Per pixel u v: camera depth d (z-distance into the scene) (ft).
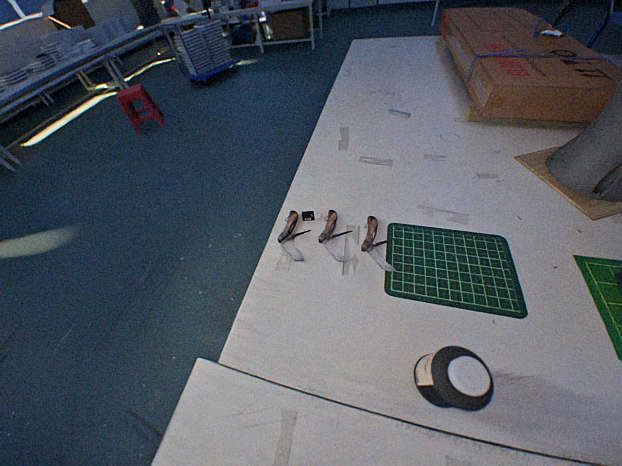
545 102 2.364
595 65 2.460
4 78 9.840
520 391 1.215
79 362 3.884
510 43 3.123
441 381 1.043
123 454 3.005
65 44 11.386
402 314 1.569
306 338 1.554
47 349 4.094
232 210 5.794
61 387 3.643
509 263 1.672
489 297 1.545
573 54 2.700
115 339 4.085
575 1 2.621
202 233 5.444
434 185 2.272
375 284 1.727
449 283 1.645
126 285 4.798
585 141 1.856
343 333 1.544
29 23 14.098
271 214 5.537
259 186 6.234
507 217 1.934
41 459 3.011
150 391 3.492
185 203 6.203
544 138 2.519
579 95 2.216
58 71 10.085
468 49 3.221
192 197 6.321
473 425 1.160
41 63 10.338
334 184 2.460
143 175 7.368
